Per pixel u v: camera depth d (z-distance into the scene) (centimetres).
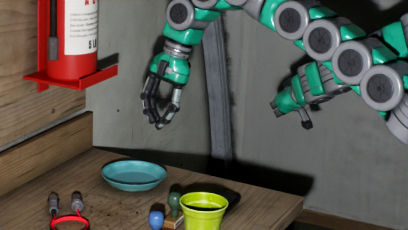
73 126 200.7
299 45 164.7
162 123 184.8
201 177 195.8
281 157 284.4
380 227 278.1
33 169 188.7
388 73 153.8
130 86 231.0
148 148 247.6
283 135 279.6
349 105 261.6
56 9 174.1
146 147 246.3
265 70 269.0
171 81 181.6
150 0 232.0
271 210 180.1
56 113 197.0
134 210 176.8
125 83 228.2
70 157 202.0
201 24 180.3
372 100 156.4
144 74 236.9
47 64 181.5
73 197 175.7
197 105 273.2
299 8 162.5
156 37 239.2
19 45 179.1
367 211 278.4
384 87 154.5
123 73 226.2
